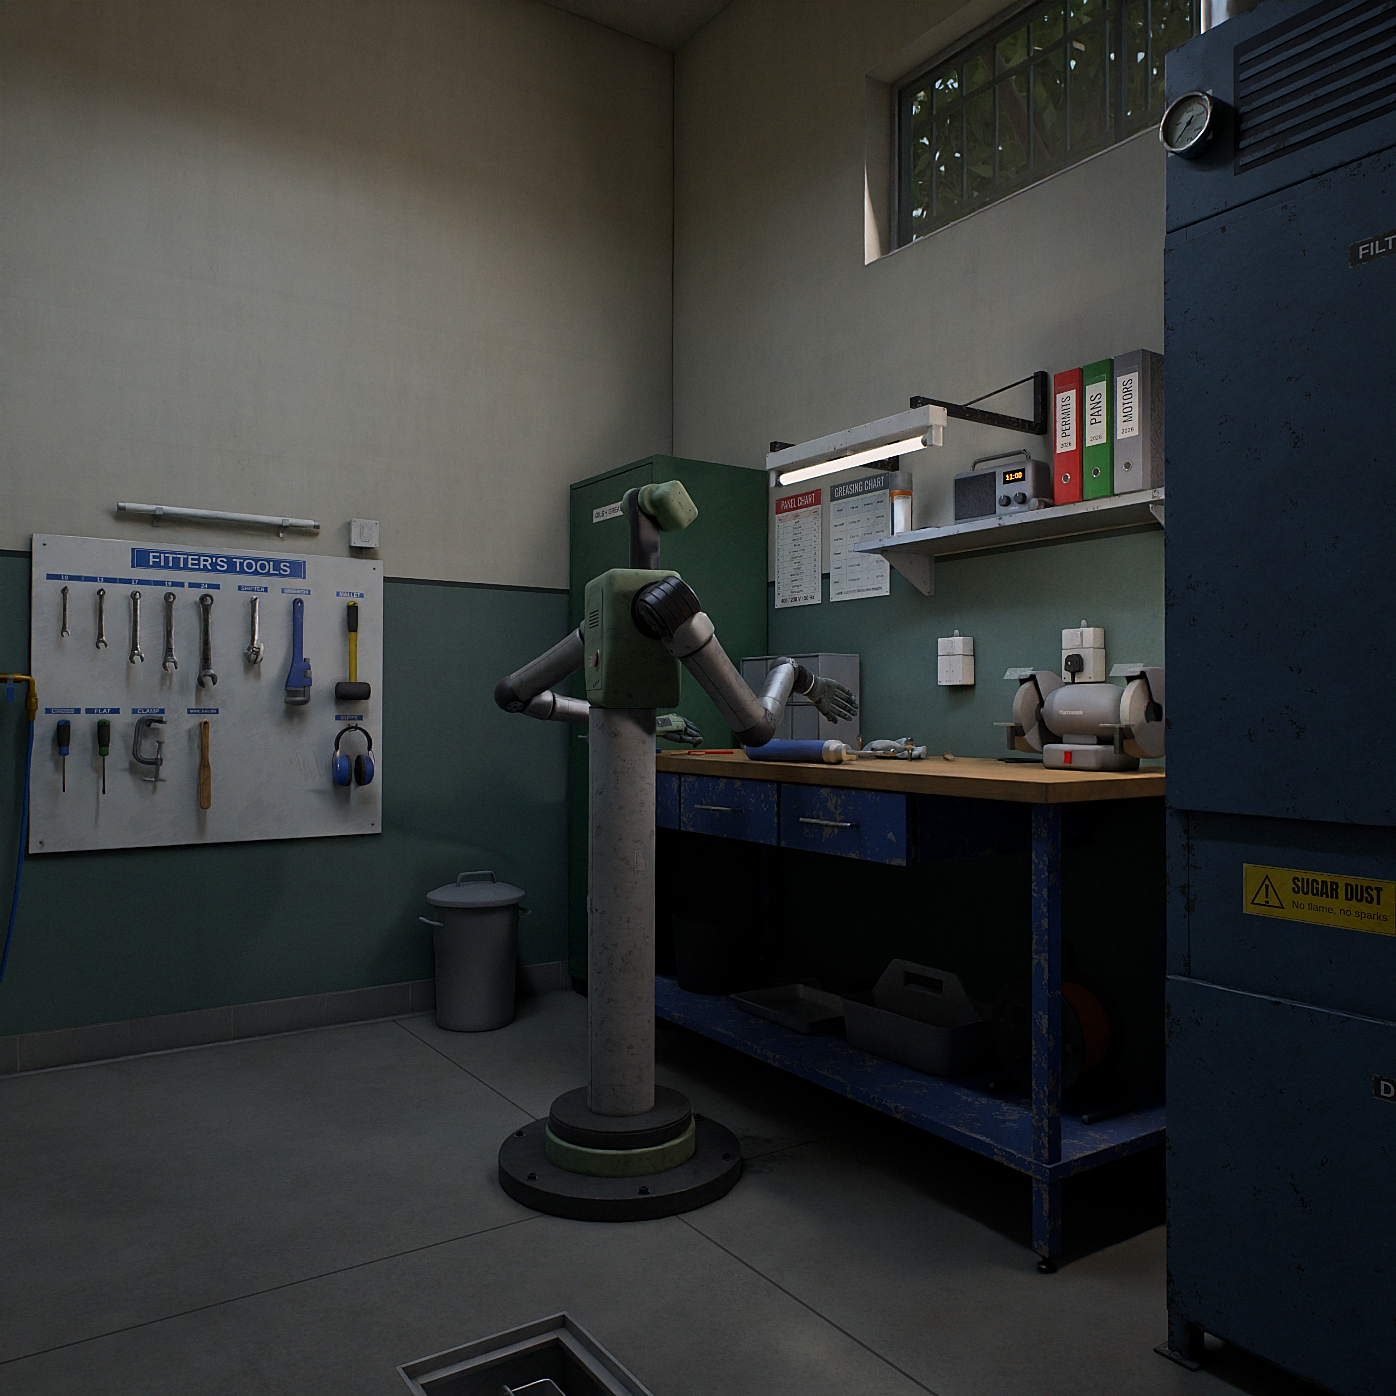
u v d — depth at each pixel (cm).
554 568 409.6
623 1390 173.5
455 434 388.8
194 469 341.9
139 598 328.0
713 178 417.1
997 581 302.7
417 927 379.5
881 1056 268.6
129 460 332.0
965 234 313.6
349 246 369.0
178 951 338.0
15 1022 314.5
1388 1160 151.0
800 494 371.8
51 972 319.5
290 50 359.1
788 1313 191.7
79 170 325.5
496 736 396.2
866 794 241.7
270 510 354.2
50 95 321.6
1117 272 272.7
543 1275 204.3
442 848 384.7
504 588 398.5
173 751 336.1
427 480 383.0
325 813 360.9
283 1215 228.2
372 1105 291.9
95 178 327.7
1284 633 163.5
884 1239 218.7
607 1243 216.7
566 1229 222.5
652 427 433.7
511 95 401.9
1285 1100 162.6
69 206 323.9
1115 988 271.1
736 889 377.1
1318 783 159.2
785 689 266.1
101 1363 176.4
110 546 327.2
